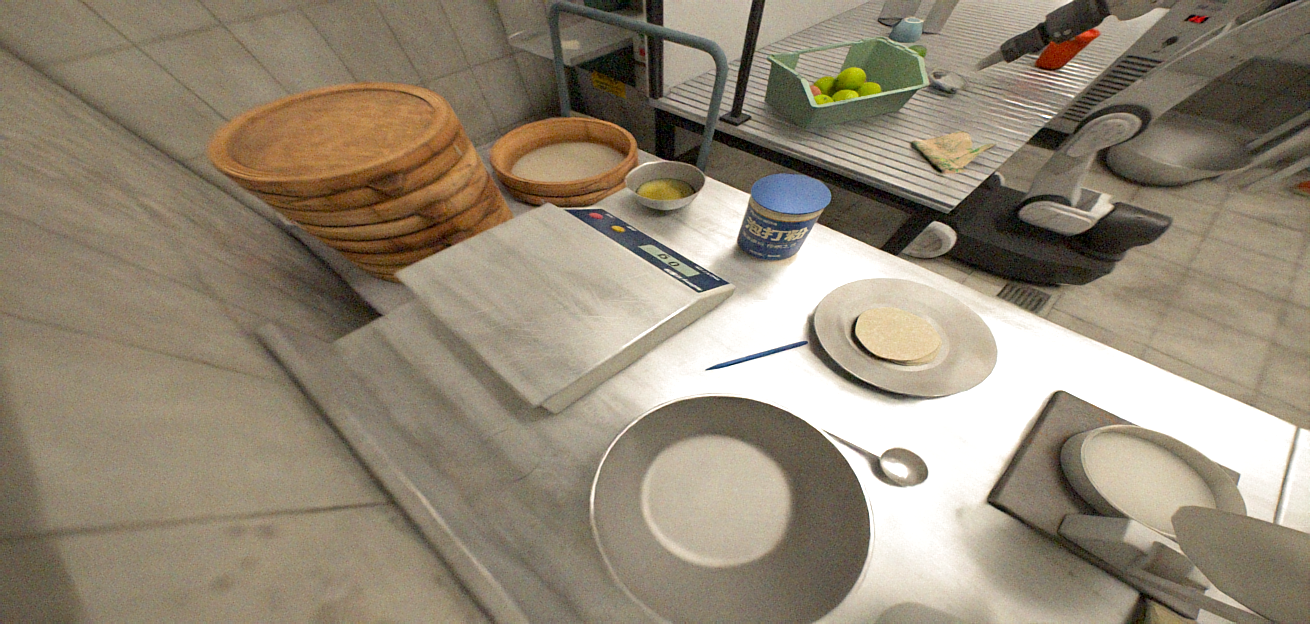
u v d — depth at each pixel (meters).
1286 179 1.847
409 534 0.322
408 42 1.291
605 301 0.452
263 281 0.672
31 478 0.165
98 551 0.159
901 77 0.992
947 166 0.854
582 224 0.530
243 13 1.017
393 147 0.575
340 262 0.860
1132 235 1.268
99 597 0.147
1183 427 0.445
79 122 0.739
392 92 0.678
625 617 0.356
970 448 0.436
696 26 1.022
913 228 0.916
